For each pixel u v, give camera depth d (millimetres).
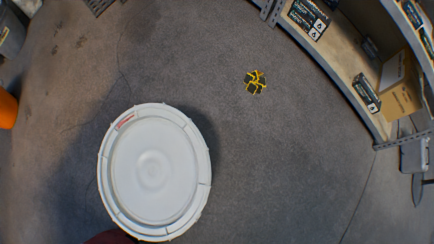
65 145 638
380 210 653
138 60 755
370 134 754
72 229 554
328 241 615
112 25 796
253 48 807
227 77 761
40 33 773
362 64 738
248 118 725
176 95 728
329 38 750
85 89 706
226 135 703
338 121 754
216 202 640
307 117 745
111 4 831
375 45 723
